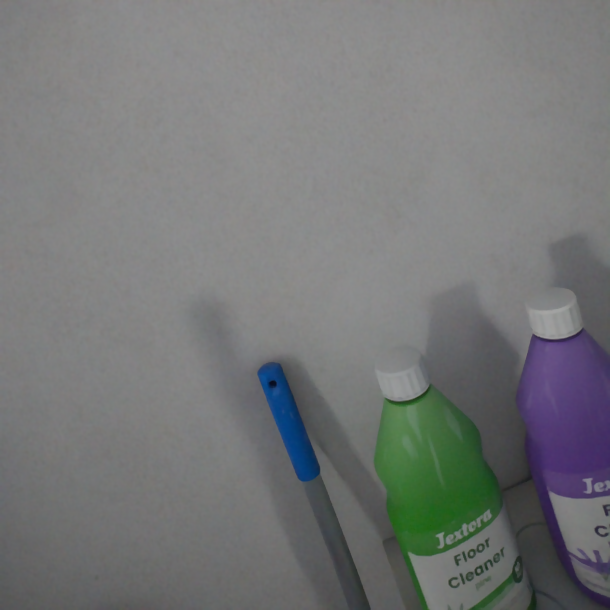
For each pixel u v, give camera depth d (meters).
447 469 0.294
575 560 0.313
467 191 0.395
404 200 0.392
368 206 0.390
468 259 0.400
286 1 0.373
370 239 0.393
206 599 0.413
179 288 0.386
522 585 0.313
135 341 0.388
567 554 0.318
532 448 0.320
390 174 0.389
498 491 0.311
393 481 0.297
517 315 0.408
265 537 0.411
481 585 0.301
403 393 0.297
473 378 0.410
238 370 0.395
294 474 0.407
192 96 0.375
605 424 0.288
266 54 0.375
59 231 0.376
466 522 0.297
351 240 0.392
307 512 0.411
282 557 0.414
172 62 0.371
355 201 0.389
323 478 0.409
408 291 0.399
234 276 0.388
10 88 0.364
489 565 0.302
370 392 0.404
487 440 0.417
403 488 0.294
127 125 0.373
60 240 0.377
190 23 0.370
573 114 0.396
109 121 0.372
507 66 0.388
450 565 0.297
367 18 0.378
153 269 0.384
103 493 0.398
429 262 0.398
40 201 0.374
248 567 0.413
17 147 0.369
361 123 0.385
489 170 0.395
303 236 0.389
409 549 0.304
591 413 0.287
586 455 0.293
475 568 0.300
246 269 0.388
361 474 0.411
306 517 0.412
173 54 0.371
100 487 0.397
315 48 0.377
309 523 0.413
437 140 0.390
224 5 0.370
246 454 0.402
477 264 0.401
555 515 0.313
